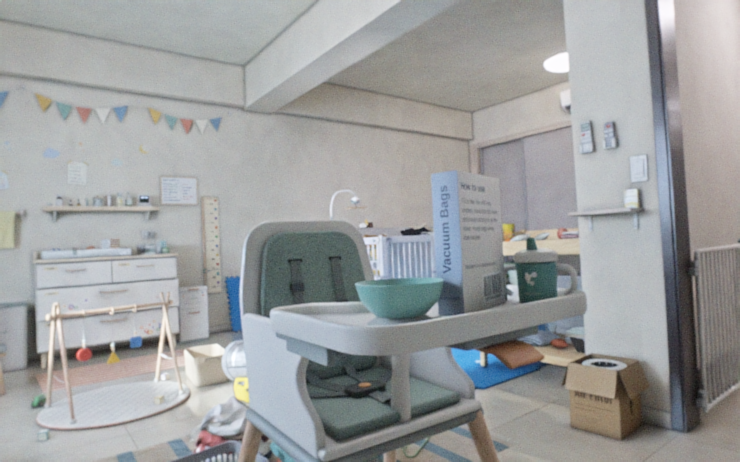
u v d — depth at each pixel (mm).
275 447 1662
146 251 4455
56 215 4211
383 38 3663
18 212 3985
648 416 2079
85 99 4393
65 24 4096
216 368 3070
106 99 4502
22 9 3809
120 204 4419
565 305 684
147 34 4376
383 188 6569
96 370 3567
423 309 612
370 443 750
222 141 5192
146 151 4704
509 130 7061
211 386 3019
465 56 5303
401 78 5931
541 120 6616
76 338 3836
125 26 4197
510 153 7158
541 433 2042
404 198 6799
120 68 4491
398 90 6395
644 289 2093
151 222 4703
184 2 3851
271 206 5518
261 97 4945
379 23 3407
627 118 2133
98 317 3941
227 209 5192
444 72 5784
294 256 1063
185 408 2607
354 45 3767
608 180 2213
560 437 1989
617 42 2158
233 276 5188
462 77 5990
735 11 3326
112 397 2796
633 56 2103
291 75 4362
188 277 4899
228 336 4793
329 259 1111
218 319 5071
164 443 2120
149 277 4202
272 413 863
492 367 3114
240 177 5301
